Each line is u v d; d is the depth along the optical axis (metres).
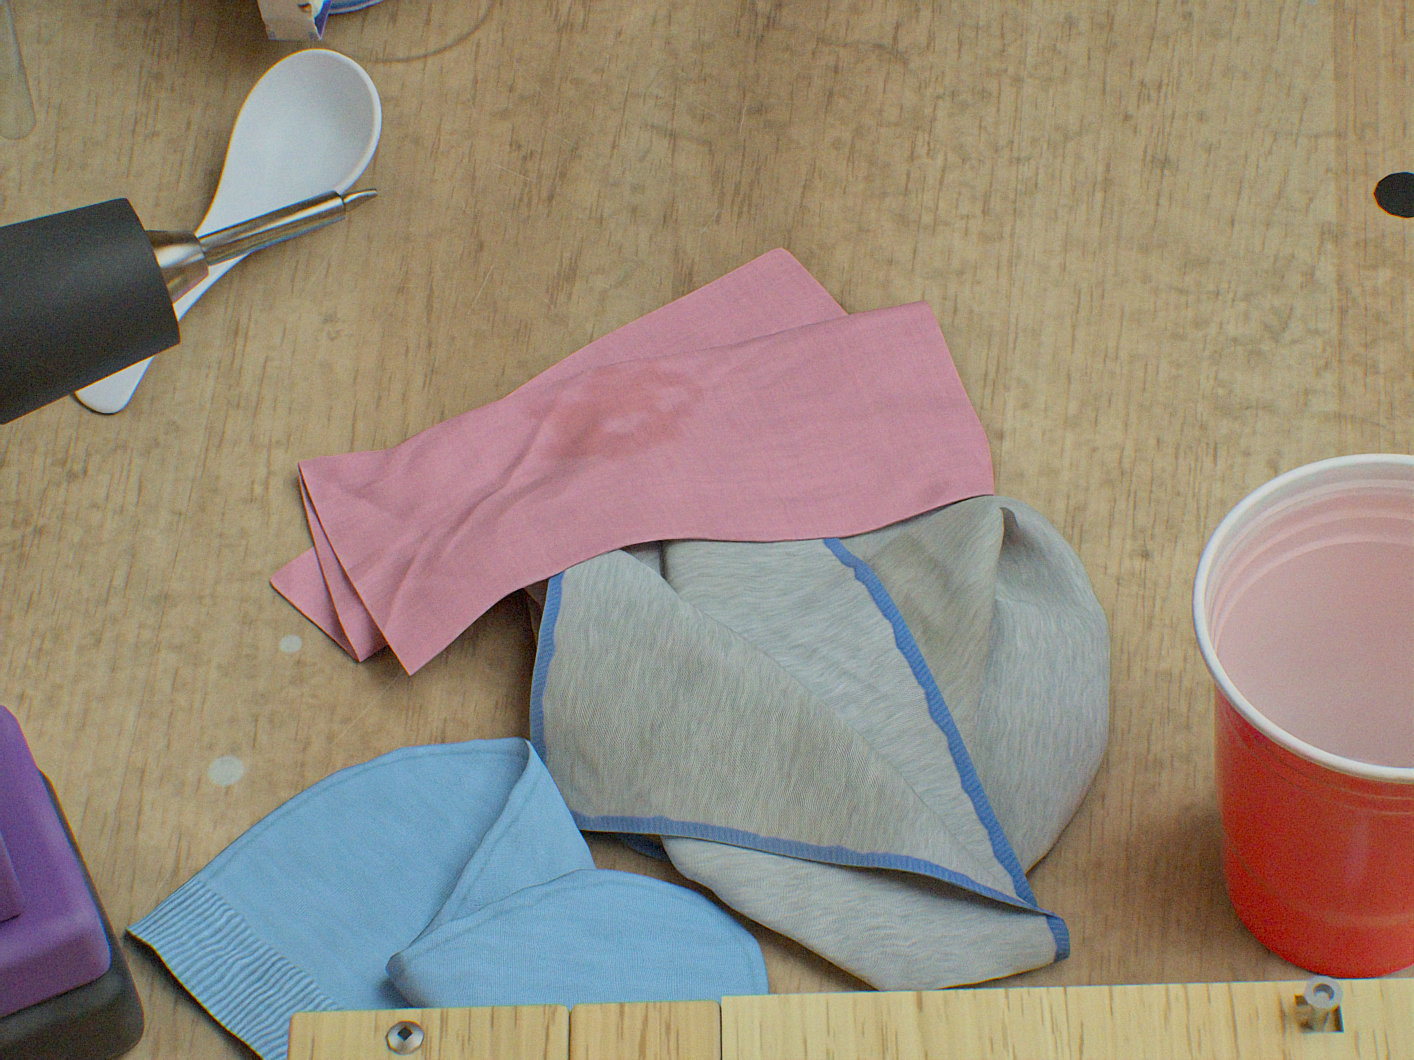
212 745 0.976
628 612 0.959
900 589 0.966
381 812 0.958
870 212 1.087
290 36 1.100
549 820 0.940
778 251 1.076
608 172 1.101
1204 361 1.047
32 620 1.004
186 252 0.760
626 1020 0.755
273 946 0.934
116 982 0.894
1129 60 1.123
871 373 1.035
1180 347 1.051
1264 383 1.042
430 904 0.940
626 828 0.941
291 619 1.001
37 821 0.886
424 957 0.907
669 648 0.952
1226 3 1.136
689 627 0.954
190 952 0.931
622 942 0.921
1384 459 0.871
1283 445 1.028
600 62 1.129
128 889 0.949
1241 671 0.906
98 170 1.108
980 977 0.913
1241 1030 0.749
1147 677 0.980
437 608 0.977
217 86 1.128
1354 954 0.907
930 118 1.110
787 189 1.094
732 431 1.022
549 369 1.051
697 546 0.984
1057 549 0.981
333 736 0.977
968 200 1.089
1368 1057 0.744
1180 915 0.934
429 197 1.097
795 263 1.073
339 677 0.989
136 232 0.749
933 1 1.141
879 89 1.118
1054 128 1.106
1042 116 1.109
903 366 1.037
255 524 1.022
